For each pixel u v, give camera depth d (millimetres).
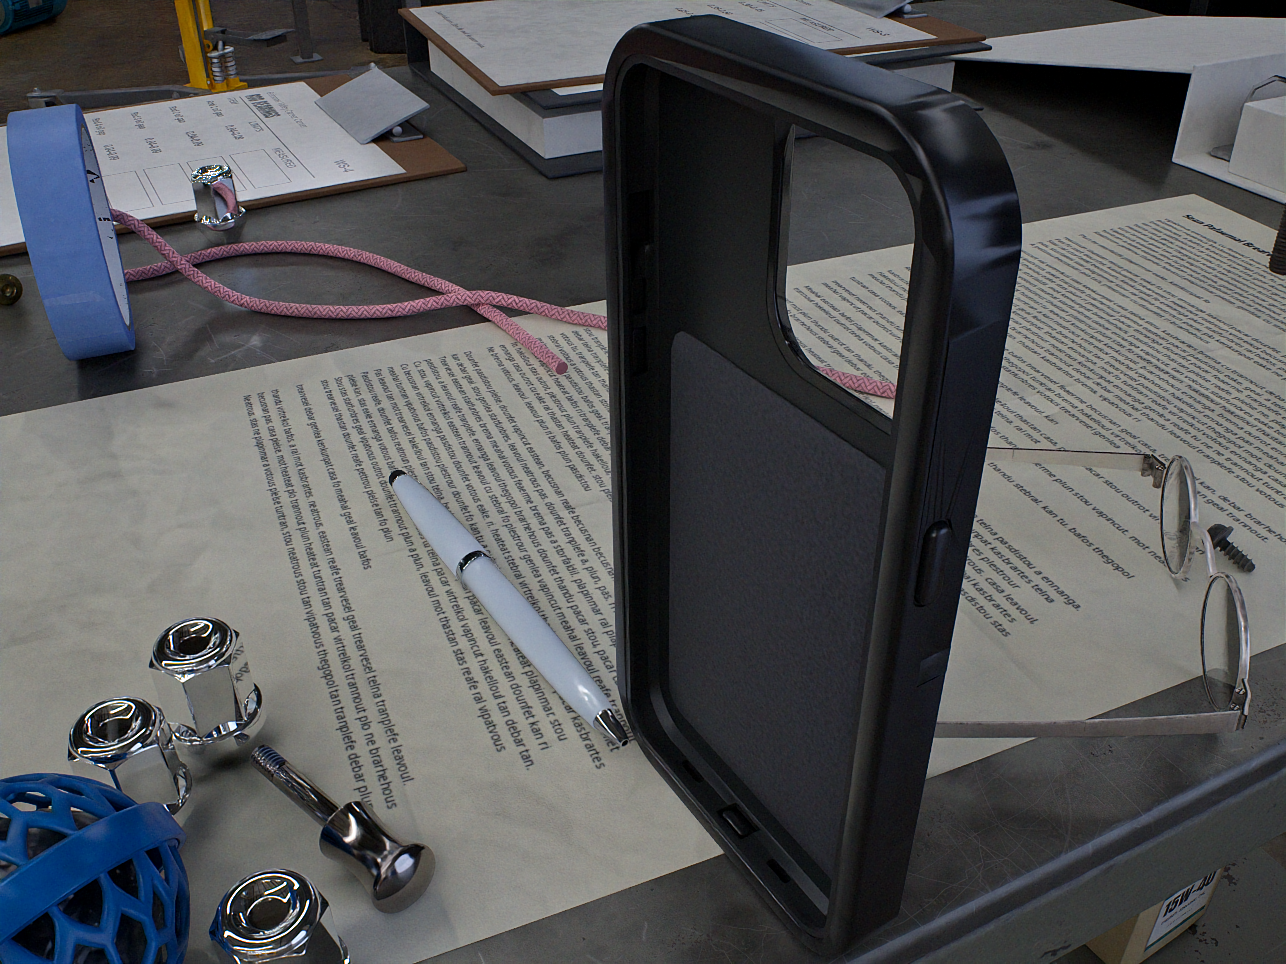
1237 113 654
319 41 4454
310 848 261
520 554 352
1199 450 398
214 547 356
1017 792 274
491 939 242
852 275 520
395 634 322
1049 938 276
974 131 148
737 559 233
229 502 376
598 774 280
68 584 341
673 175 212
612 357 233
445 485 383
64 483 386
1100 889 275
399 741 289
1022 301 497
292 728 292
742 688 248
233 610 331
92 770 240
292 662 313
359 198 607
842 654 210
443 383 440
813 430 197
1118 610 328
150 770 246
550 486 382
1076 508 370
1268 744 285
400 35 3109
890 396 426
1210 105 640
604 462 394
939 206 144
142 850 208
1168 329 475
